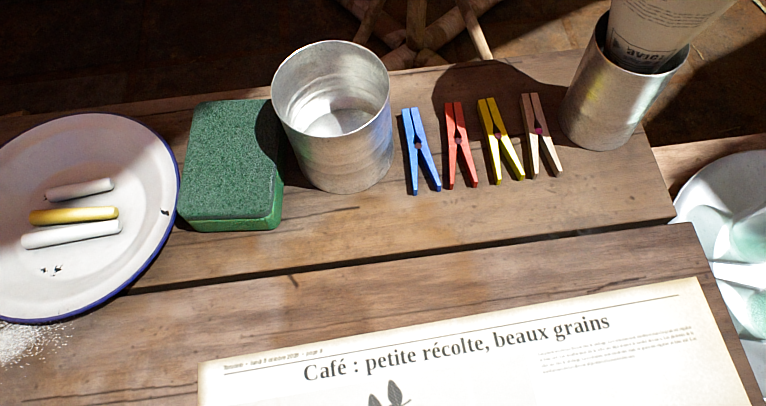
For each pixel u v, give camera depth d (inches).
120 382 12.69
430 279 13.61
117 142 15.14
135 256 13.32
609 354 12.64
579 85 13.77
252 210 13.24
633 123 14.00
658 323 12.93
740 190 22.69
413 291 13.48
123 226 14.46
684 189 22.25
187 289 13.68
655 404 12.12
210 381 12.63
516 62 16.68
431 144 15.42
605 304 13.17
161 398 12.50
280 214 14.32
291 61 13.12
